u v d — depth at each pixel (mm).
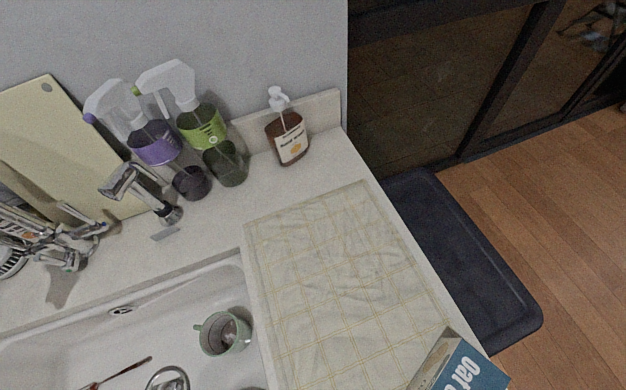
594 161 1493
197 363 509
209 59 391
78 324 451
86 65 333
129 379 501
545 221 1312
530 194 1416
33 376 451
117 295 433
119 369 514
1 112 323
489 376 243
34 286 437
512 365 976
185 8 326
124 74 362
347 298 374
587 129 1649
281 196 495
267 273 409
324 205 472
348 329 350
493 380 241
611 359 927
